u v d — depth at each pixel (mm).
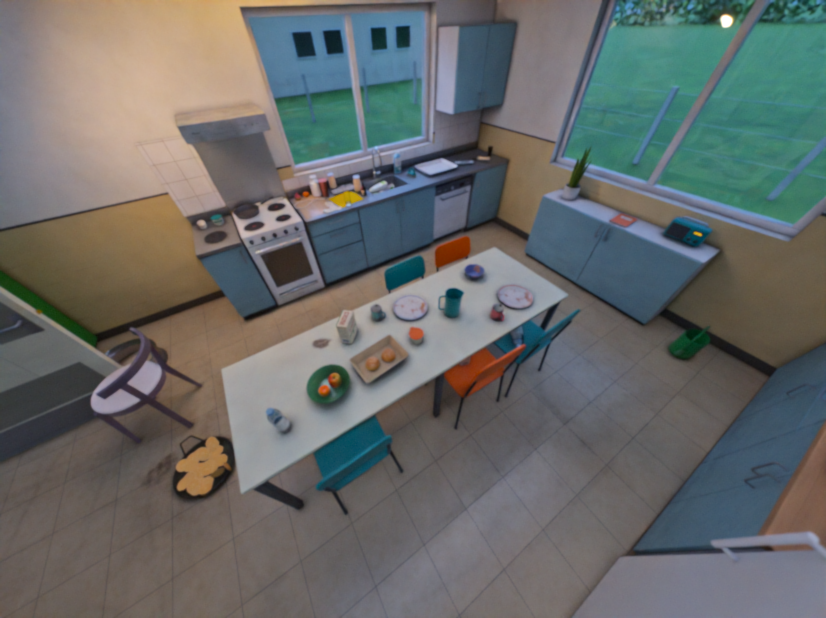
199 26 1968
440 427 2109
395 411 2209
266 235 2509
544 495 1787
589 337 2641
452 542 1644
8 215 2029
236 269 2530
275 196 2892
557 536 1645
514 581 1522
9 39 1635
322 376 1580
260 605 1497
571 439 2015
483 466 1915
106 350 2758
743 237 2100
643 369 2385
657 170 2429
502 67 3015
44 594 1564
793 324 2068
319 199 2912
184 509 1811
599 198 2830
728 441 1770
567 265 3093
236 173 2594
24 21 1626
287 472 1936
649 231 2442
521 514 1723
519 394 2269
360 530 1699
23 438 2043
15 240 2120
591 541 1625
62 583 1592
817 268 1875
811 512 988
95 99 1921
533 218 3593
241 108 2239
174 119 2176
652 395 2222
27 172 1957
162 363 2084
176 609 1500
